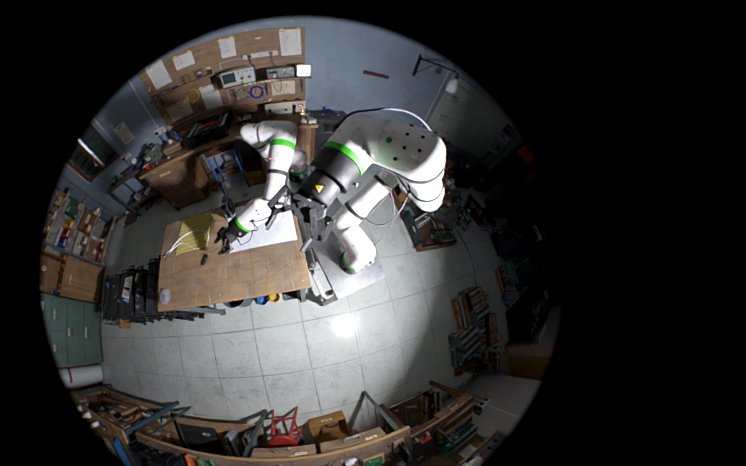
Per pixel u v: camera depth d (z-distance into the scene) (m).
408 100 1.191
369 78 0.981
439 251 1.729
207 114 1.189
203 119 1.159
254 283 0.762
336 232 0.778
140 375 1.261
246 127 0.547
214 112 1.199
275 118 1.264
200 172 1.694
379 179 0.562
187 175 1.428
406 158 0.187
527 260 1.226
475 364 1.118
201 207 1.915
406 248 1.731
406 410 1.063
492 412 0.569
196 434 0.894
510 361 1.141
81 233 1.209
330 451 0.599
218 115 1.183
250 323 1.508
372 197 0.622
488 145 1.460
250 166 1.903
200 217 0.876
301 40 0.539
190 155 1.211
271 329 1.494
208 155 1.357
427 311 1.520
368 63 0.778
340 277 0.919
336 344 1.453
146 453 0.371
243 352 1.427
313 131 1.305
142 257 1.721
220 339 1.457
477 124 1.132
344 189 0.283
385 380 1.332
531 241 1.249
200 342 1.440
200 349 1.419
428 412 0.987
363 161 0.246
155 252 1.737
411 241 1.761
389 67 0.774
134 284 1.148
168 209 1.944
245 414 1.234
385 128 0.182
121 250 1.772
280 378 1.361
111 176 1.215
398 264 1.674
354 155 0.234
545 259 1.195
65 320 0.725
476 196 2.144
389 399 1.265
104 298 1.066
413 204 1.888
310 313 1.537
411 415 1.078
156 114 0.873
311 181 0.273
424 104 1.182
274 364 1.400
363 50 0.619
